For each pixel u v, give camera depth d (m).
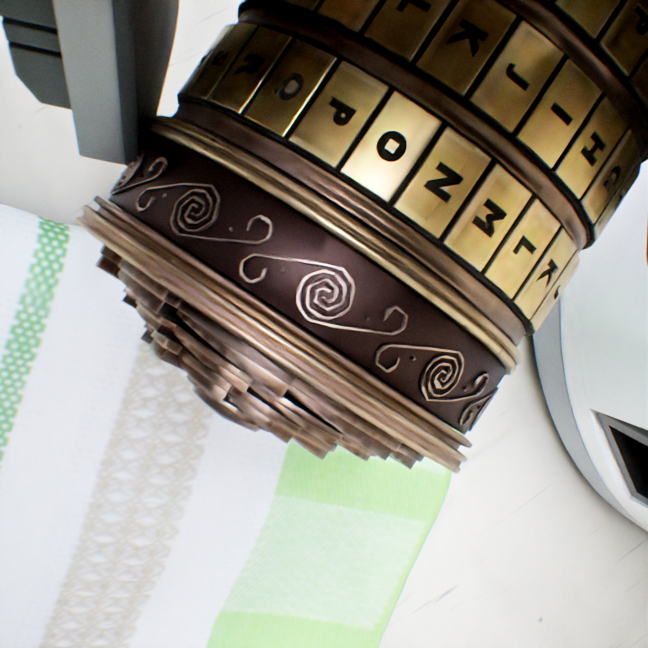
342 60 0.096
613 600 0.306
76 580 0.208
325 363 0.093
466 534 0.275
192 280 0.092
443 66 0.094
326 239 0.093
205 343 0.104
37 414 0.198
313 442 0.109
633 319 0.226
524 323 0.108
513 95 0.095
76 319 0.196
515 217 0.097
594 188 0.103
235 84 0.100
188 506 0.214
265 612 0.237
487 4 0.094
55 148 0.203
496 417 0.269
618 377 0.235
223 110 0.100
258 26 0.103
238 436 0.216
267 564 0.229
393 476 0.234
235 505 0.219
